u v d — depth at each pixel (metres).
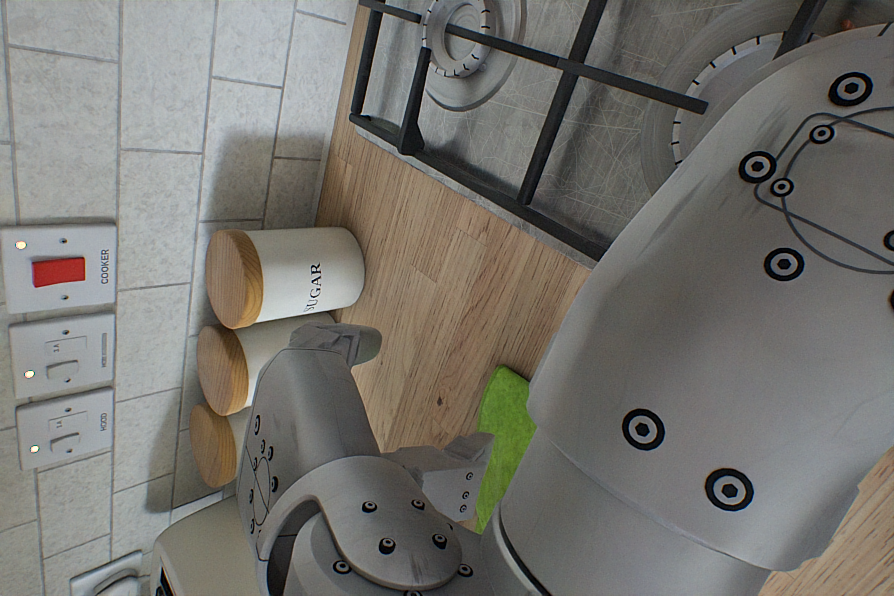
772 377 0.093
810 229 0.091
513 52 0.357
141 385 0.612
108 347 0.551
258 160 0.566
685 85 0.317
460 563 0.143
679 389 0.099
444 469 0.221
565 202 0.388
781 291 0.092
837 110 0.092
